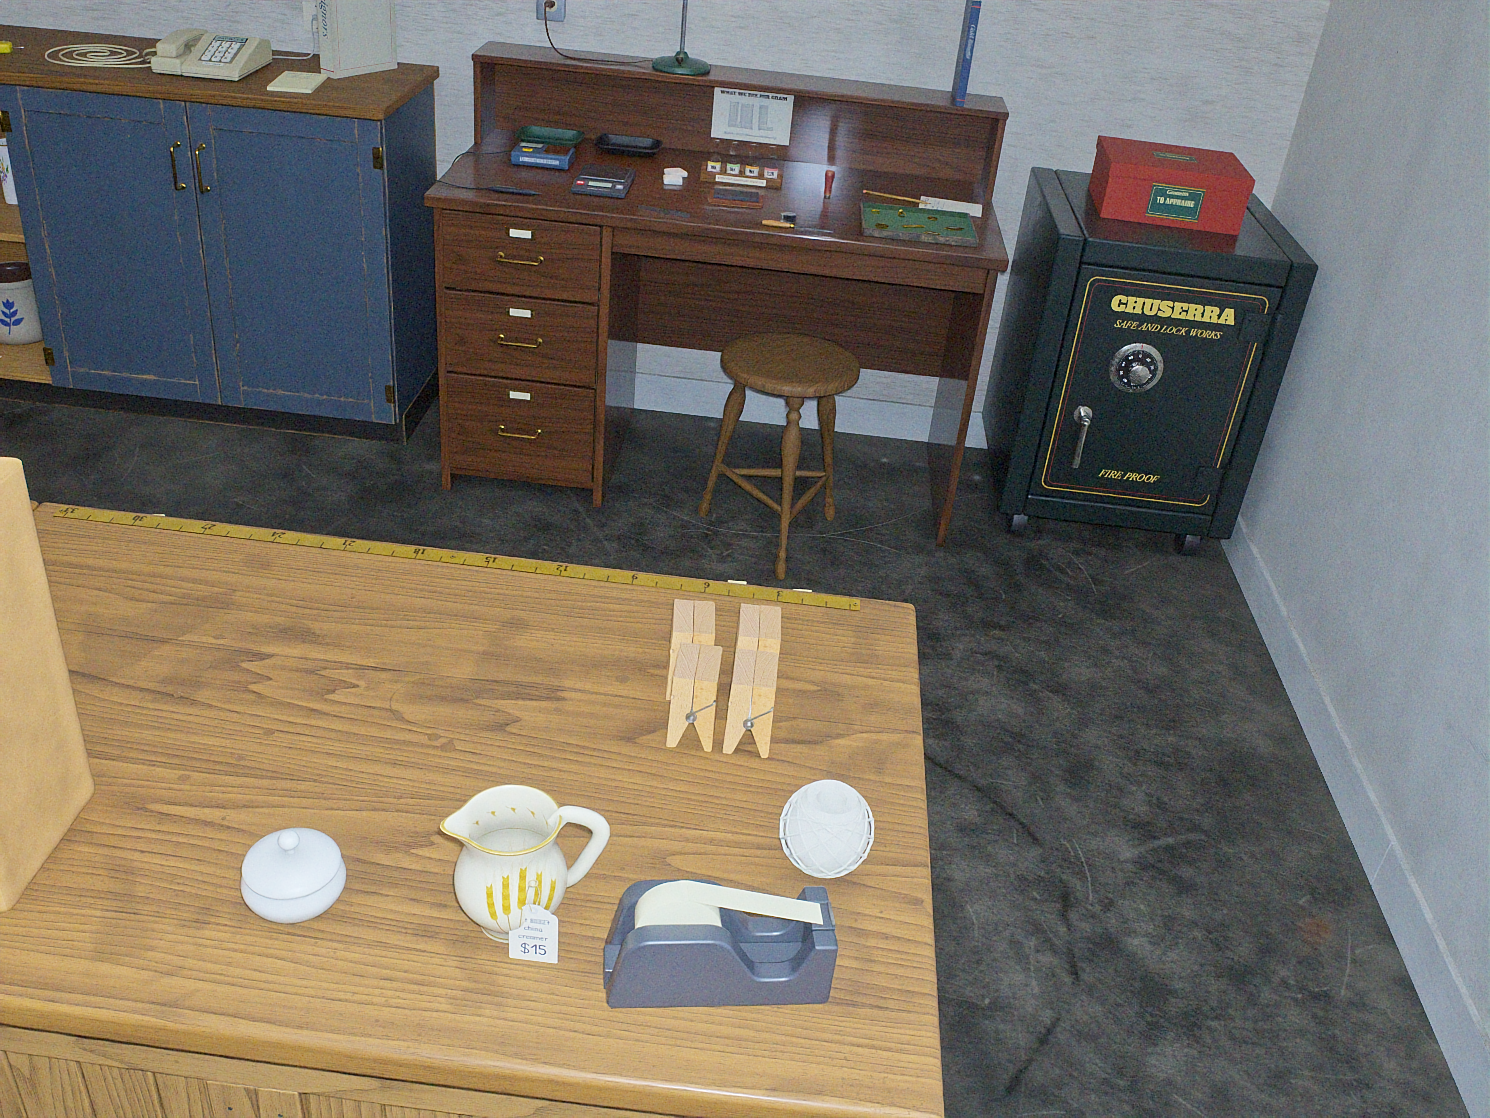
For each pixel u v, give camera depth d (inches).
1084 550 132.65
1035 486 126.73
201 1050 35.08
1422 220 100.14
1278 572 121.34
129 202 123.84
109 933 36.89
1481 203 91.38
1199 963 87.56
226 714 45.27
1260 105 128.83
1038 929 88.94
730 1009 36.77
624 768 44.86
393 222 125.16
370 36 125.96
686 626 46.97
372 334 128.96
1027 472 125.93
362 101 118.21
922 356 143.05
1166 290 115.70
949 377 135.33
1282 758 107.02
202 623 49.50
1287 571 119.24
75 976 35.54
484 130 130.16
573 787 43.83
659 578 54.88
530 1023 35.75
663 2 128.01
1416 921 88.10
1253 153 131.29
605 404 125.29
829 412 124.69
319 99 117.59
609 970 36.47
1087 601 124.59
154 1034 34.88
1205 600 126.67
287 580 52.39
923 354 142.92
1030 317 123.10
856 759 46.36
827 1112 34.48
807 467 142.25
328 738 44.73
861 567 126.05
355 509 126.59
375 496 128.97
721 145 133.72
